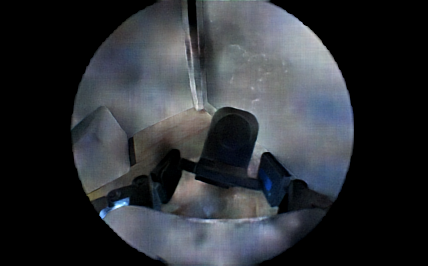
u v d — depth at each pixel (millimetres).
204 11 216
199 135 477
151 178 61
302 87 150
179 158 92
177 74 455
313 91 134
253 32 166
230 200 285
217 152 84
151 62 348
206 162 81
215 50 296
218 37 253
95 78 222
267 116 261
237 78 287
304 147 195
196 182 329
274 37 139
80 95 197
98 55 177
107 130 269
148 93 426
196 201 285
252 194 292
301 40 100
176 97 533
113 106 346
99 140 205
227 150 84
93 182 219
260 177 85
